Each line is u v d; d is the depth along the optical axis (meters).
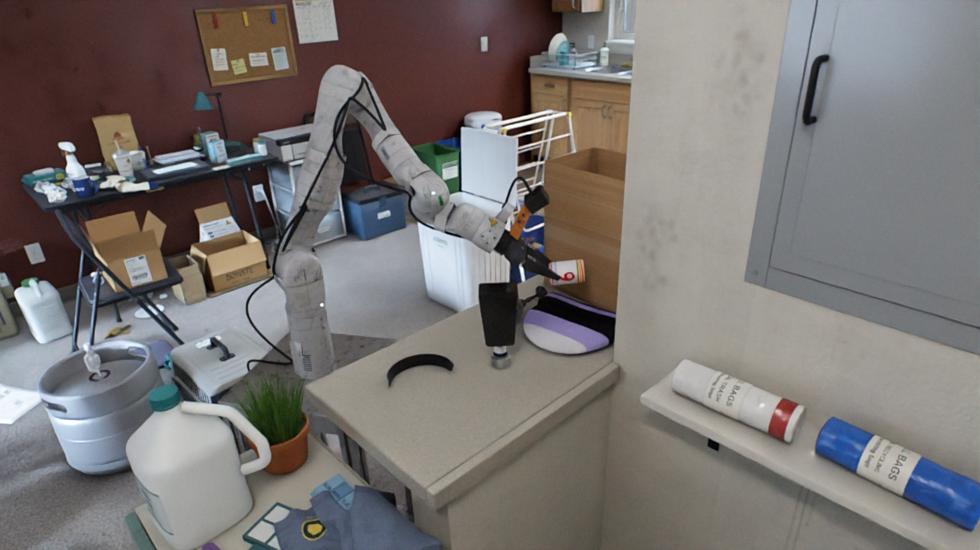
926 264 0.783
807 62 0.807
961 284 0.762
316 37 4.222
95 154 3.520
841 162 0.816
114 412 2.210
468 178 3.446
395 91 4.810
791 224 0.895
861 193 0.811
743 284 0.995
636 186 1.083
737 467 1.129
